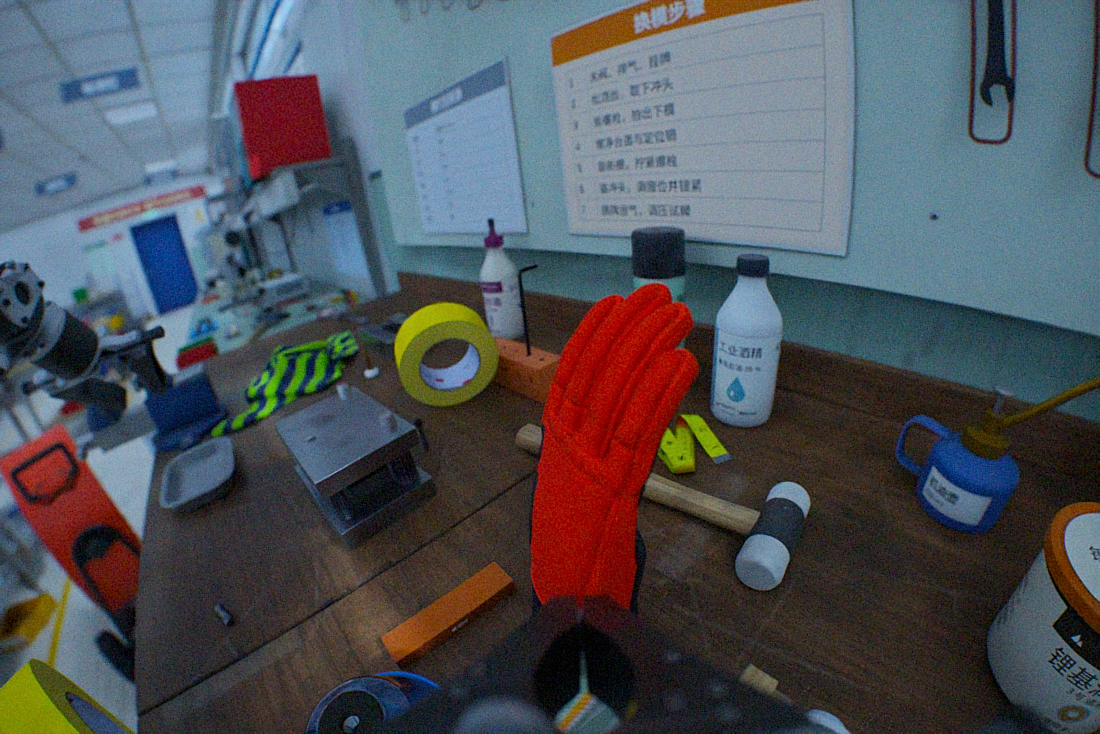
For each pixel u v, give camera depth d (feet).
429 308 1.656
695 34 1.231
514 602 0.916
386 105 2.943
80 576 2.465
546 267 2.503
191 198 23.534
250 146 3.474
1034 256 0.779
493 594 0.900
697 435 1.378
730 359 1.338
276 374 2.121
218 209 25.119
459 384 1.794
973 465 0.801
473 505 1.238
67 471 2.615
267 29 4.181
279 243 9.455
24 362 6.504
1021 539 0.748
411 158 2.931
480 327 1.657
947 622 0.647
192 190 23.426
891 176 1.007
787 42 1.040
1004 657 0.491
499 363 1.883
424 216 3.102
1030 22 0.559
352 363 2.435
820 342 1.486
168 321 21.416
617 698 0.317
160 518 1.229
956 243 0.936
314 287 6.564
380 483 1.239
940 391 1.144
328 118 4.230
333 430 1.214
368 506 1.163
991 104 0.685
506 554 1.054
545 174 2.054
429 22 2.199
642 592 0.902
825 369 1.449
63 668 2.661
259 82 3.319
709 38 1.205
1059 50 0.537
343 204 4.714
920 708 0.521
